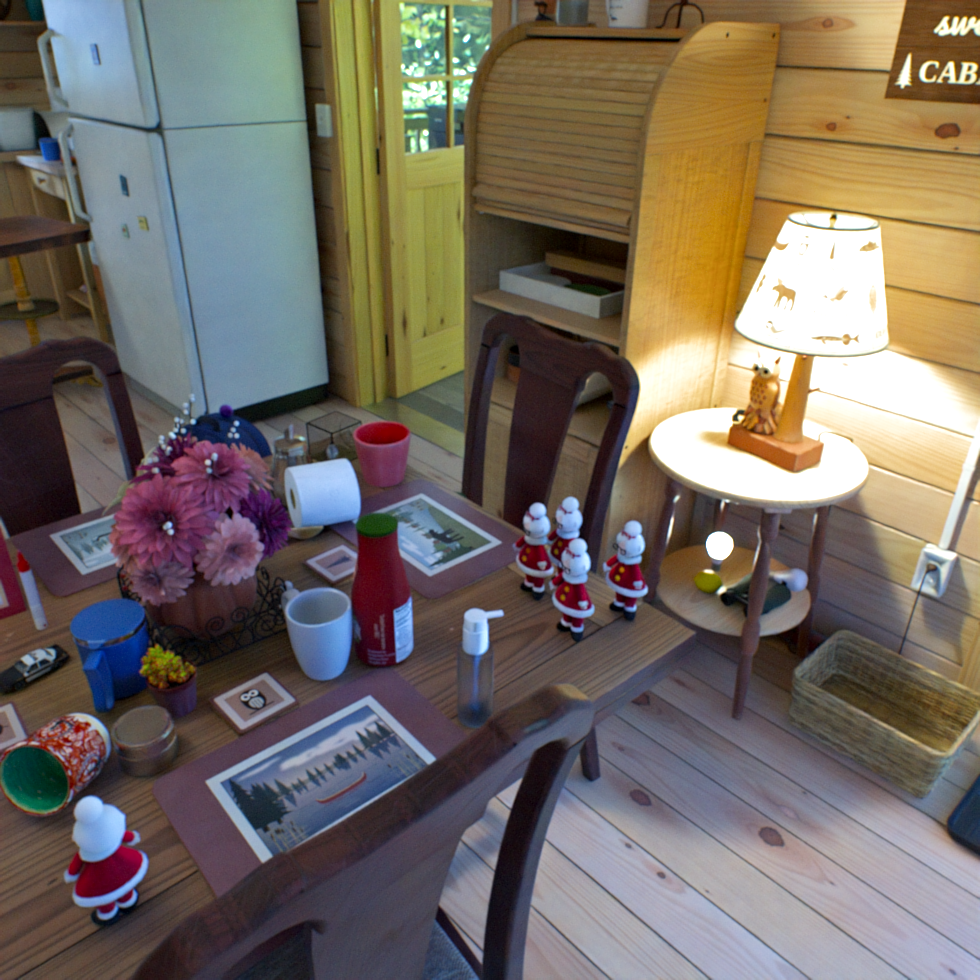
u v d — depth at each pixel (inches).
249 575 45.61
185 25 112.91
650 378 82.37
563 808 73.76
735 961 61.82
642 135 68.90
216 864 33.87
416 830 24.82
